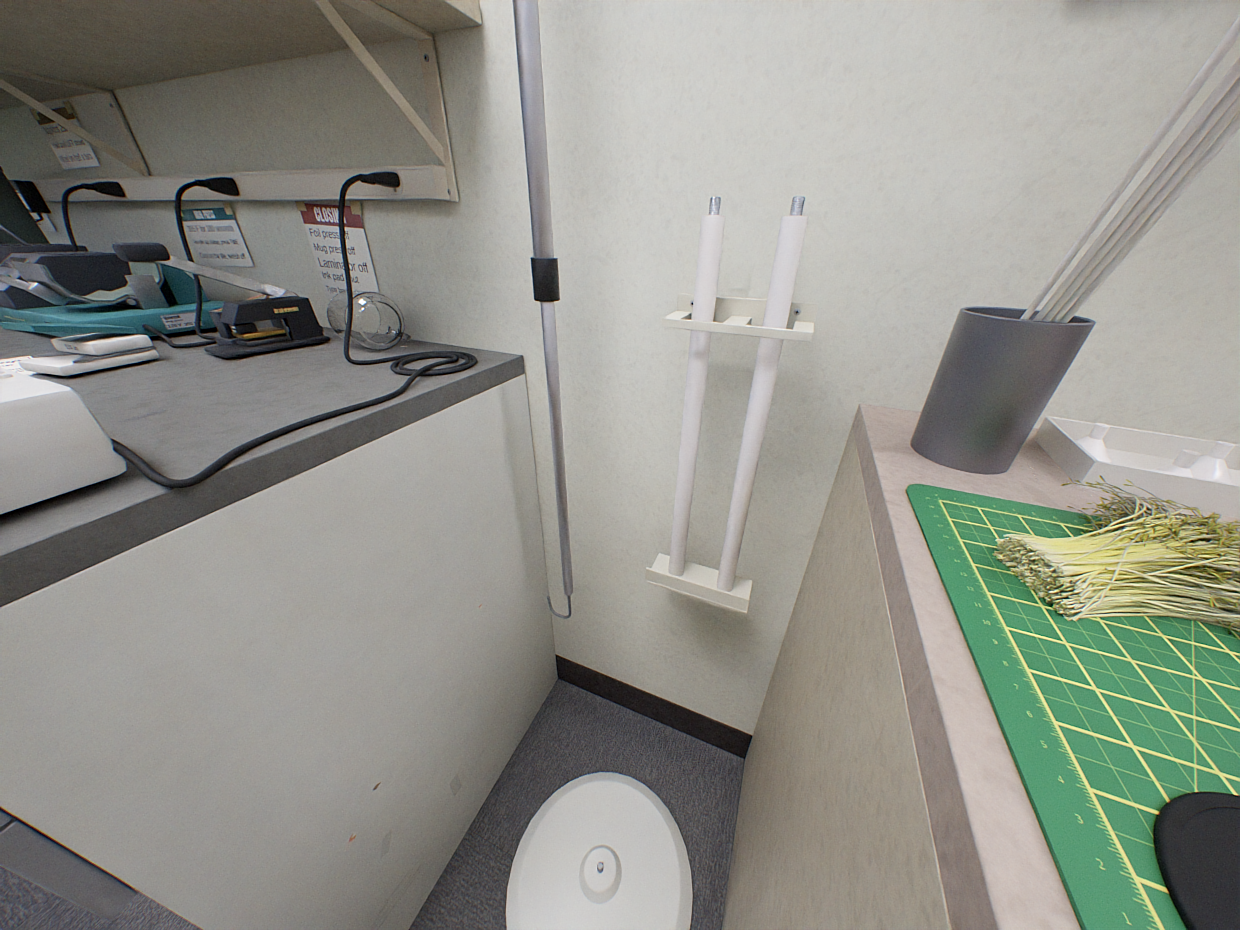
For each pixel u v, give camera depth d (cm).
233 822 39.9
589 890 71.6
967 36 35.2
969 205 39.8
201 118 71.4
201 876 38.2
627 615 88.4
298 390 50.1
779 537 65.0
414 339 75.7
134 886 33.6
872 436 42.4
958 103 37.1
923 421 38.6
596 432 69.4
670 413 62.5
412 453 50.8
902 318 46.0
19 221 82.5
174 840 35.6
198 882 38.0
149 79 69.8
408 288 70.9
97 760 30.0
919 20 35.8
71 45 57.2
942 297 43.8
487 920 71.8
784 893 36.0
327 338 70.7
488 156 55.4
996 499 31.8
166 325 70.2
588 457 72.6
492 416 63.5
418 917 71.9
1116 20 32.1
